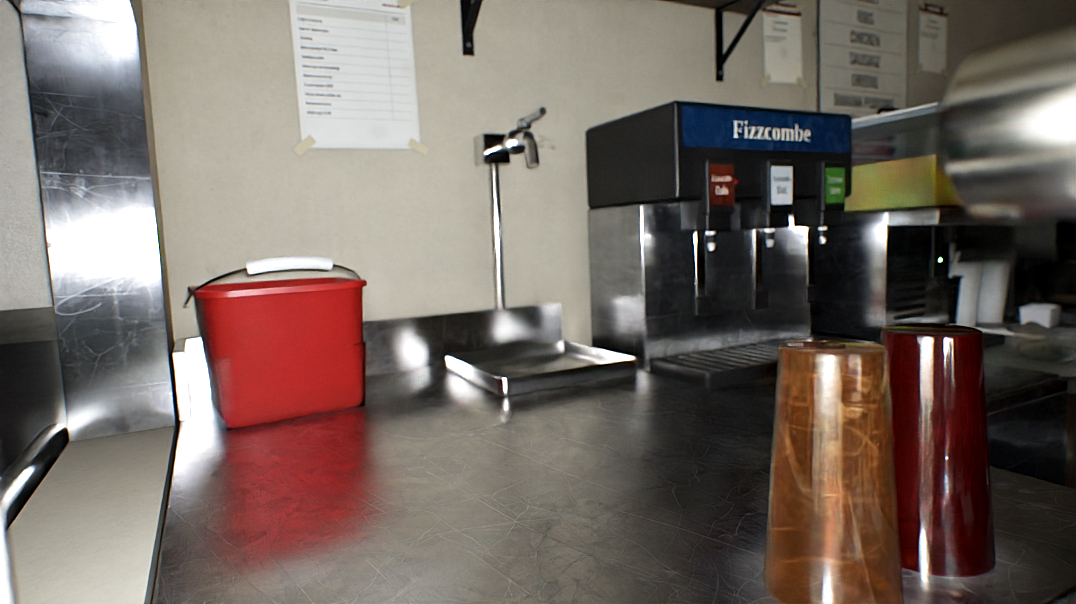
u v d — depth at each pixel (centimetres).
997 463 97.9
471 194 128.6
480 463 69.3
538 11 132.9
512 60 130.9
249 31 108.1
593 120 140.8
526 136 112.4
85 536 55.3
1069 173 18.1
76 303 83.4
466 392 102.2
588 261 142.6
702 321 129.3
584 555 48.4
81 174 82.8
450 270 127.5
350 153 117.1
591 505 57.4
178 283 105.5
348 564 48.5
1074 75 17.5
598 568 46.4
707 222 112.9
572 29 136.9
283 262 85.2
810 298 133.0
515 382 98.4
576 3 137.0
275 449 77.1
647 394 96.2
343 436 81.3
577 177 139.9
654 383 103.1
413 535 52.9
